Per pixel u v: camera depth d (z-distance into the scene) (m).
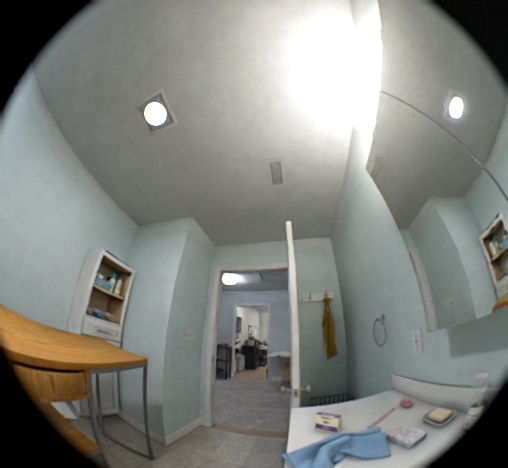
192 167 1.278
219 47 0.548
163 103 0.790
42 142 0.437
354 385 0.941
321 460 0.115
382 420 0.228
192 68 0.638
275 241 2.237
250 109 0.904
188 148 1.126
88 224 1.172
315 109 0.880
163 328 1.149
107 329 0.948
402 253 0.614
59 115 0.488
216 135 1.055
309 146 1.119
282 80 0.737
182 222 1.814
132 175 1.280
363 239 1.077
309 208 1.689
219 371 3.155
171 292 1.339
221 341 3.903
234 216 1.818
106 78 0.491
